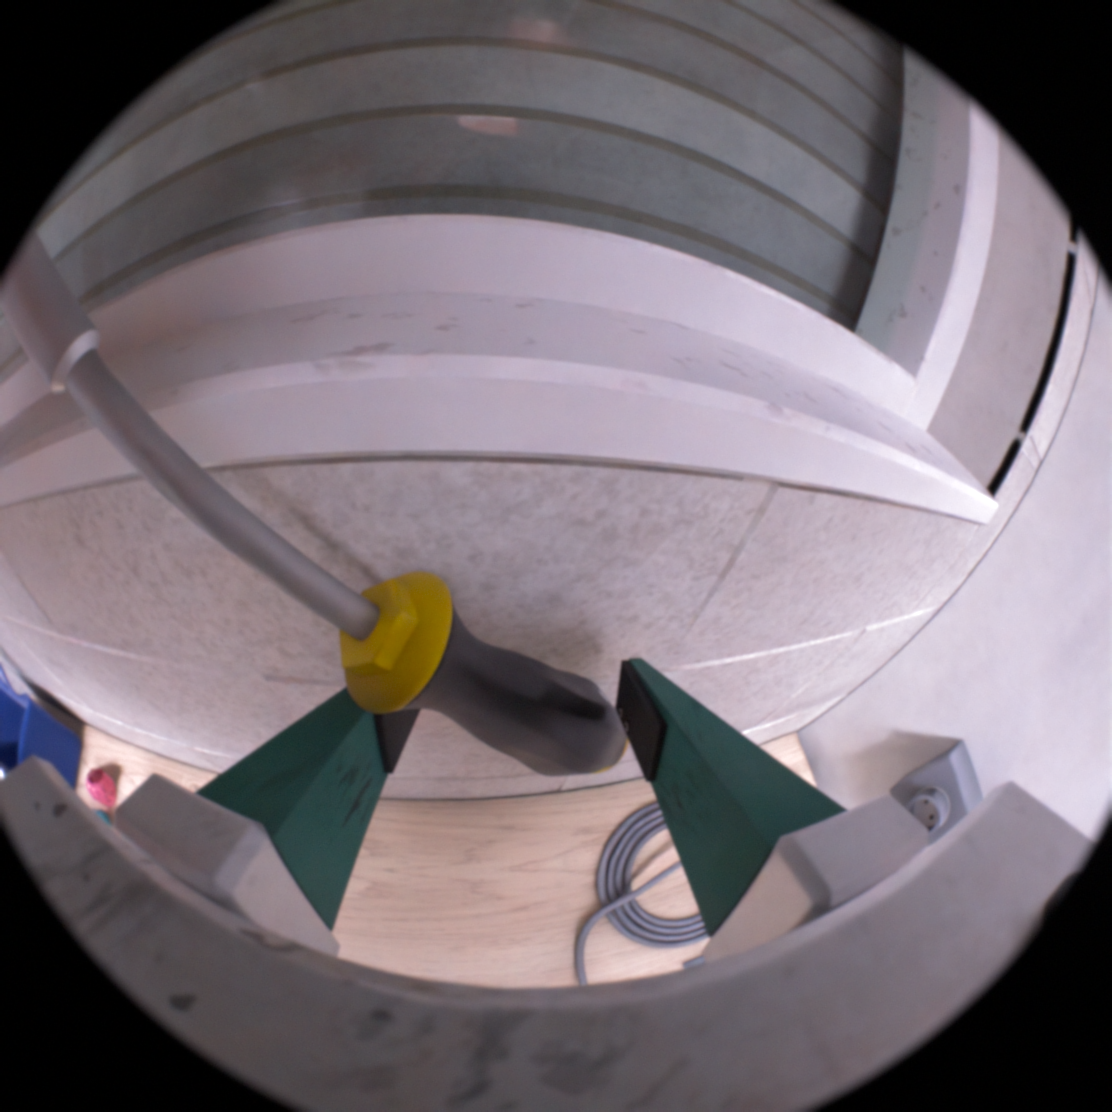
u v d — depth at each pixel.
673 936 0.219
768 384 0.088
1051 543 0.112
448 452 0.069
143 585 0.078
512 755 0.084
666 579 0.114
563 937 0.221
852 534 0.118
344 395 0.056
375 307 0.088
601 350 0.073
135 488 0.057
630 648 0.140
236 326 0.078
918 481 0.095
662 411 0.069
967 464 0.154
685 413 0.070
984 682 0.174
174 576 0.079
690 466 0.080
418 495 0.080
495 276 0.112
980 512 0.125
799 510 0.102
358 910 0.204
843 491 0.095
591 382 0.063
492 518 0.088
